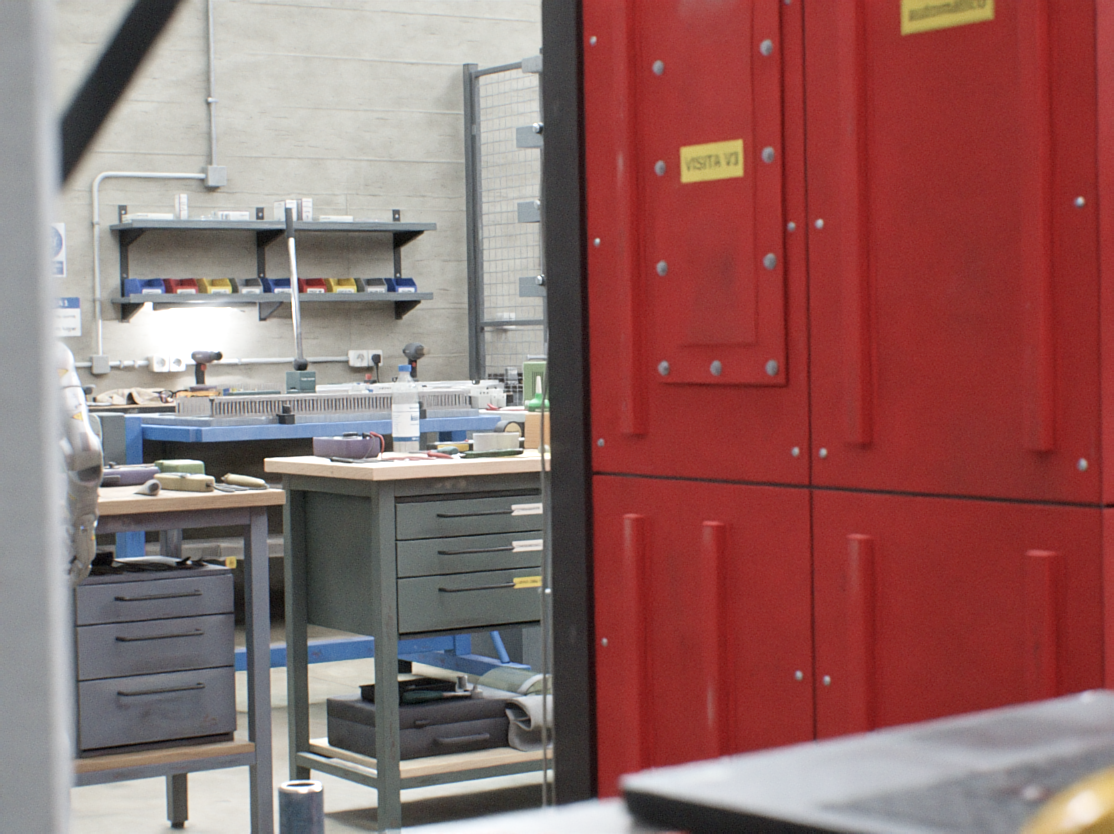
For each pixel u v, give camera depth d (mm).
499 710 5439
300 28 9654
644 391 3146
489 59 10154
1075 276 2476
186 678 4952
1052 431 2506
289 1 9624
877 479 2755
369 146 9839
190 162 9395
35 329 1021
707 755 3027
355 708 5396
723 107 2962
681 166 3041
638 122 3137
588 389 3262
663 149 3079
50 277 1027
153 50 1050
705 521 3040
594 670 3277
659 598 3137
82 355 9158
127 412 8463
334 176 9751
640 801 1196
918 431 2692
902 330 2709
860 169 2745
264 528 4996
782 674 2919
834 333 2812
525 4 10250
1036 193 2495
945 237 2642
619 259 3157
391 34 9888
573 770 3307
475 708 5403
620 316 3160
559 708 3333
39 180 1018
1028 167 2504
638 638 3156
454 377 10083
